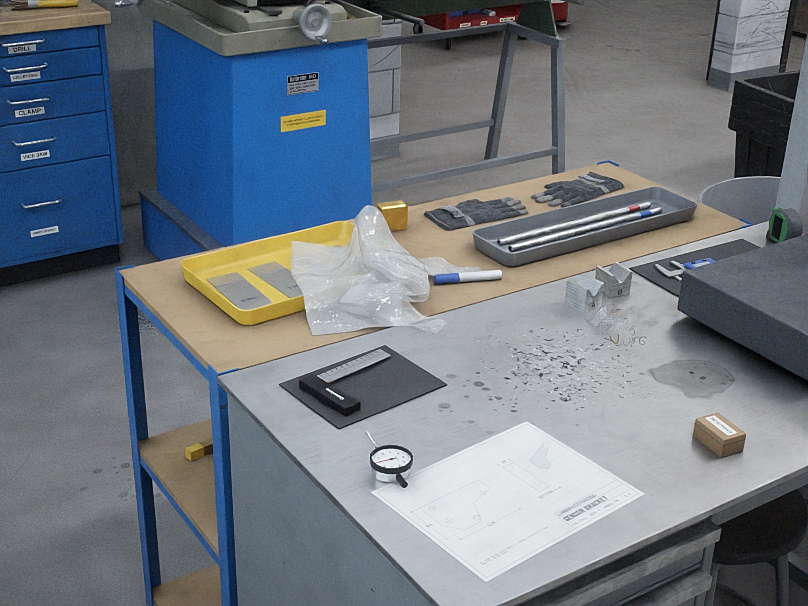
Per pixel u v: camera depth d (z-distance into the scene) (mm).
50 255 3883
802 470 1545
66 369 3403
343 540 1496
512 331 1867
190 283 2023
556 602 1343
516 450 1558
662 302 1978
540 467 1523
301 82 3540
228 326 1897
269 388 1686
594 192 2467
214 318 1921
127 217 4452
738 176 4691
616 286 1978
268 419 1611
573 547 1377
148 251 4173
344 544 1496
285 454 1596
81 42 3655
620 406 1668
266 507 1703
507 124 5637
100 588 2551
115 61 4294
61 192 3814
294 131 3596
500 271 2081
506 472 1511
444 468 1515
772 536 1952
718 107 5998
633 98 6101
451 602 1284
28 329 3618
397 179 4344
